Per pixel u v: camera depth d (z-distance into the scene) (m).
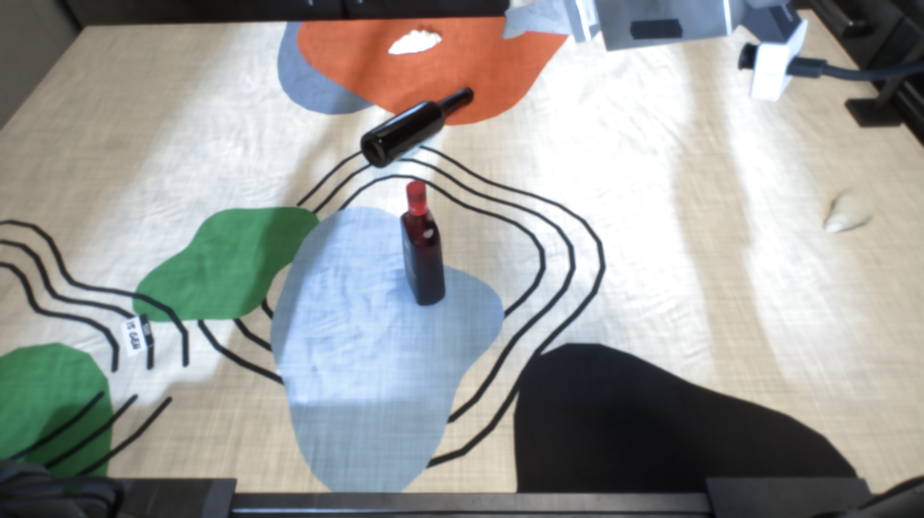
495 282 0.633
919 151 0.752
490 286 0.630
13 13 1.046
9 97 1.031
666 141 0.780
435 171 0.754
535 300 0.616
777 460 0.499
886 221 0.675
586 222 0.687
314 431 0.528
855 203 0.658
